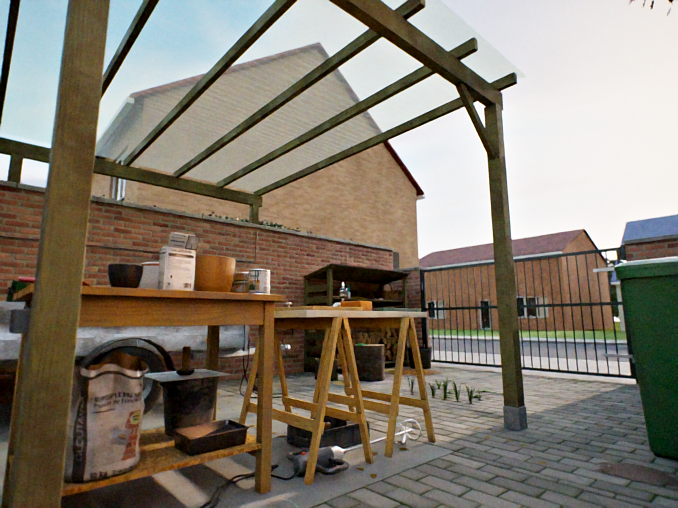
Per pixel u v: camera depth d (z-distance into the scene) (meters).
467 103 2.869
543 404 3.518
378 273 6.452
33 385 1.039
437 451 2.266
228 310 1.731
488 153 3.023
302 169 5.060
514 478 1.877
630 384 4.575
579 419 2.982
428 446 2.357
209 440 1.641
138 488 1.778
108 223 4.416
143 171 4.793
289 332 5.799
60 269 1.109
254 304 1.818
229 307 1.736
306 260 6.172
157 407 3.482
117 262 4.428
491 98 3.080
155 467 1.474
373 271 6.290
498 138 3.039
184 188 5.100
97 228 4.338
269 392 1.801
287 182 5.286
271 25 2.481
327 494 1.713
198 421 1.887
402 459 2.139
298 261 6.065
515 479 1.865
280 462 2.105
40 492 1.021
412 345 2.452
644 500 1.646
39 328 1.062
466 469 1.992
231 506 1.607
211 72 3.017
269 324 1.845
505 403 2.786
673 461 2.098
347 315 2.131
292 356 5.783
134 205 4.592
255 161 4.779
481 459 2.136
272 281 5.717
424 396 2.435
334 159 4.607
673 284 2.131
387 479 1.873
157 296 1.508
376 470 1.984
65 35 1.235
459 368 6.157
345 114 3.630
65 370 1.088
